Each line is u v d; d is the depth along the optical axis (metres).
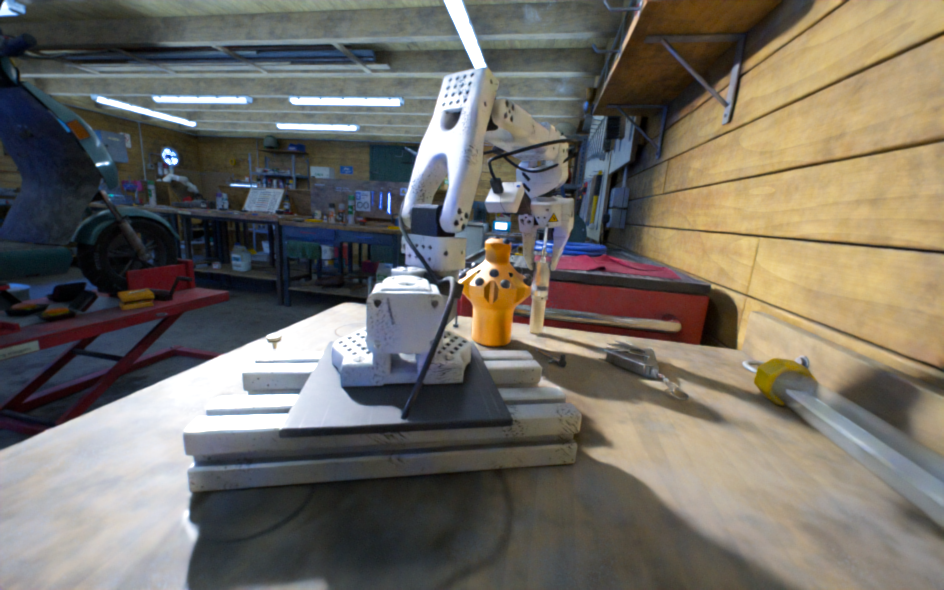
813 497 0.237
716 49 0.701
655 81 0.878
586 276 0.639
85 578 0.159
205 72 3.284
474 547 0.186
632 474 0.247
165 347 2.441
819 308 0.415
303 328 0.488
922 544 0.206
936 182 0.305
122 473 0.218
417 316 0.235
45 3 2.542
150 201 4.209
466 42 2.186
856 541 0.205
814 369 0.385
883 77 0.365
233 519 0.191
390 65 2.952
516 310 0.613
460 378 0.260
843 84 0.415
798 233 0.463
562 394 0.269
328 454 0.223
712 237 0.692
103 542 0.175
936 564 0.194
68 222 1.447
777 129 0.528
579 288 0.649
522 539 0.192
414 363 0.270
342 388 0.245
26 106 1.337
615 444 0.279
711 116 0.753
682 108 0.928
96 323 1.466
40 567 0.162
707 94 0.783
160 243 1.933
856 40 0.402
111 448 0.239
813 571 0.185
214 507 0.199
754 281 0.544
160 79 4.052
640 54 0.743
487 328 0.458
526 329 0.548
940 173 0.303
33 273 1.353
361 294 3.438
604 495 0.227
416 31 2.300
